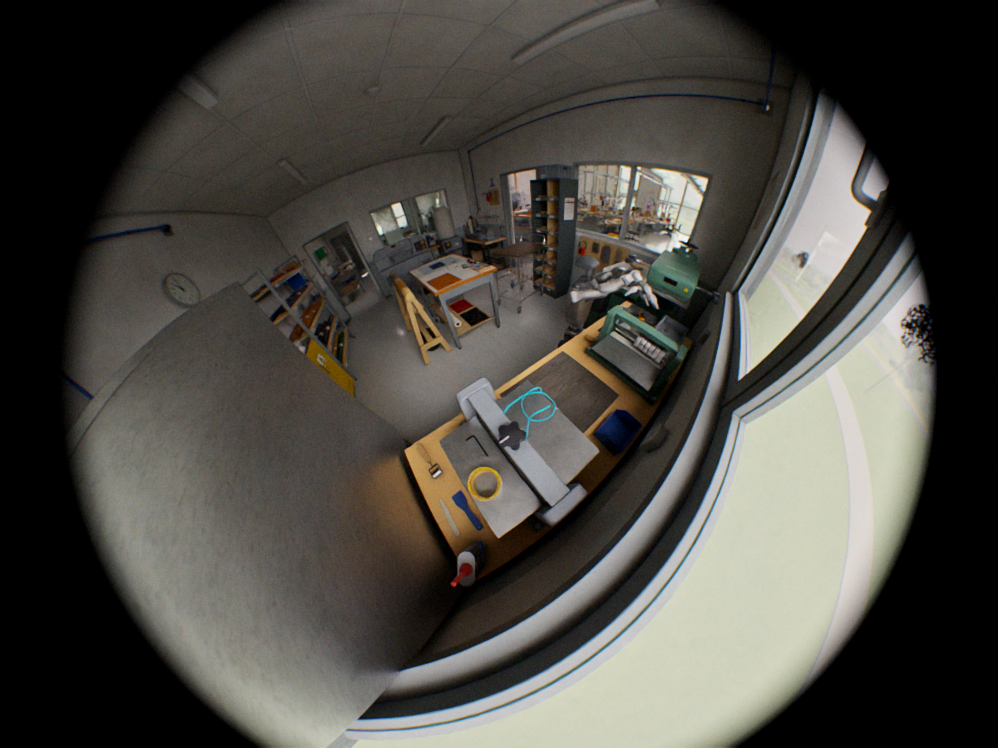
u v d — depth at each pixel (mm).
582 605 139
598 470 606
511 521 437
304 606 74
